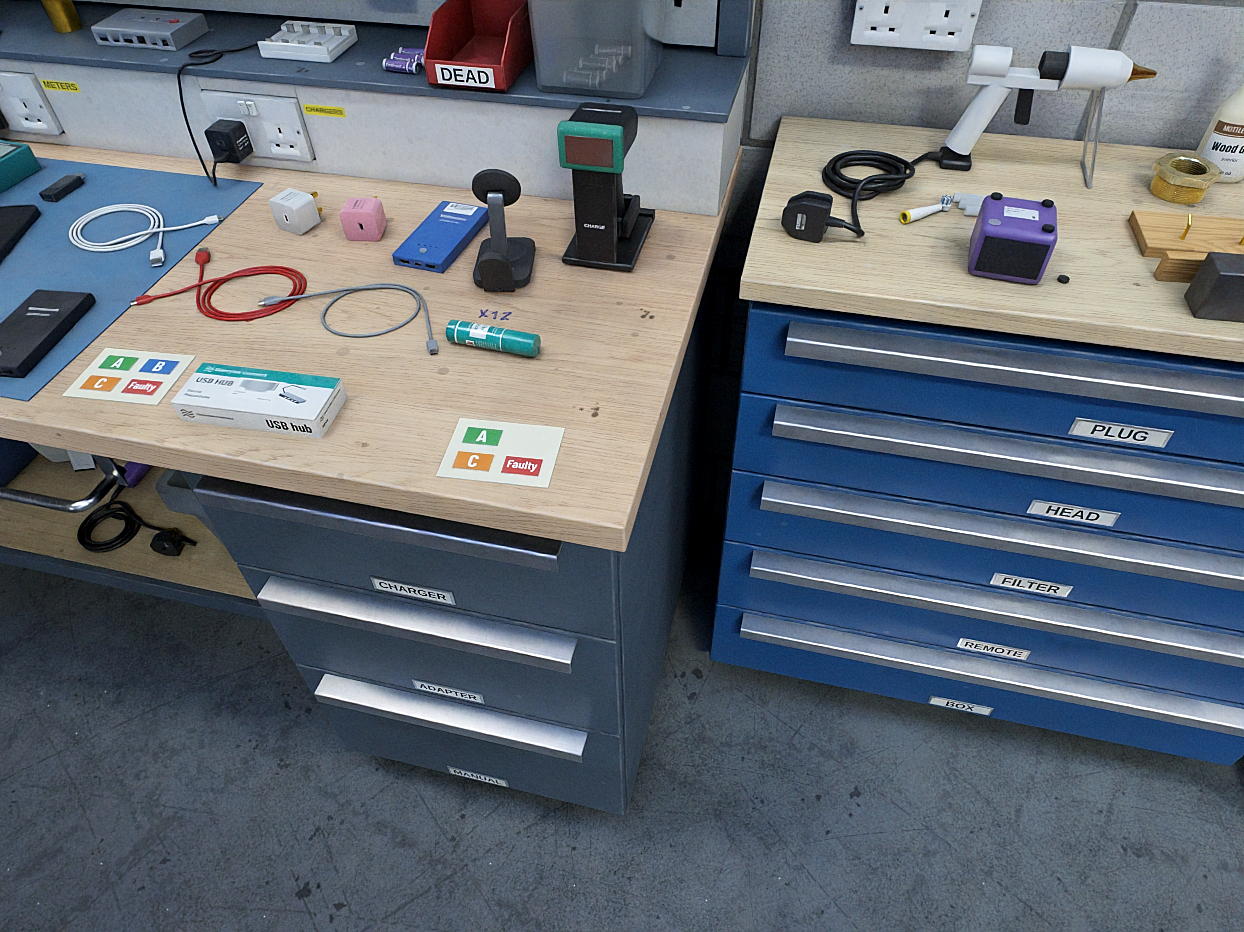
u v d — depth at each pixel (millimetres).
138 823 1452
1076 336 864
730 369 1554
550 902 1353
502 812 1454
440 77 1041
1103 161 1079
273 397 826
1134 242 947
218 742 1552
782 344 982
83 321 959
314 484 805
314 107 1125
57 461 1832
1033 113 1116
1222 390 861
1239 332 832
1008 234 860
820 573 1237
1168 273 886
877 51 1107
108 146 1257
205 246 1069
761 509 1199
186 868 1399
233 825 1447
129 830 1444
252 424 826
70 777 1511
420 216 1111
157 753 1539
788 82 1163
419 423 834
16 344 907
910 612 1287
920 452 1005
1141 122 1092
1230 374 872
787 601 1343
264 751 1538
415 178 1167
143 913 1352
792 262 932
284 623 1129
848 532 1190
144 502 1754
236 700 1610
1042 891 1351
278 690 1624
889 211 1003
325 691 1197
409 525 834
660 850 1405
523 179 1127
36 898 1371
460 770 1364
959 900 1344
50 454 1808
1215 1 985
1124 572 1115
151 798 1482
